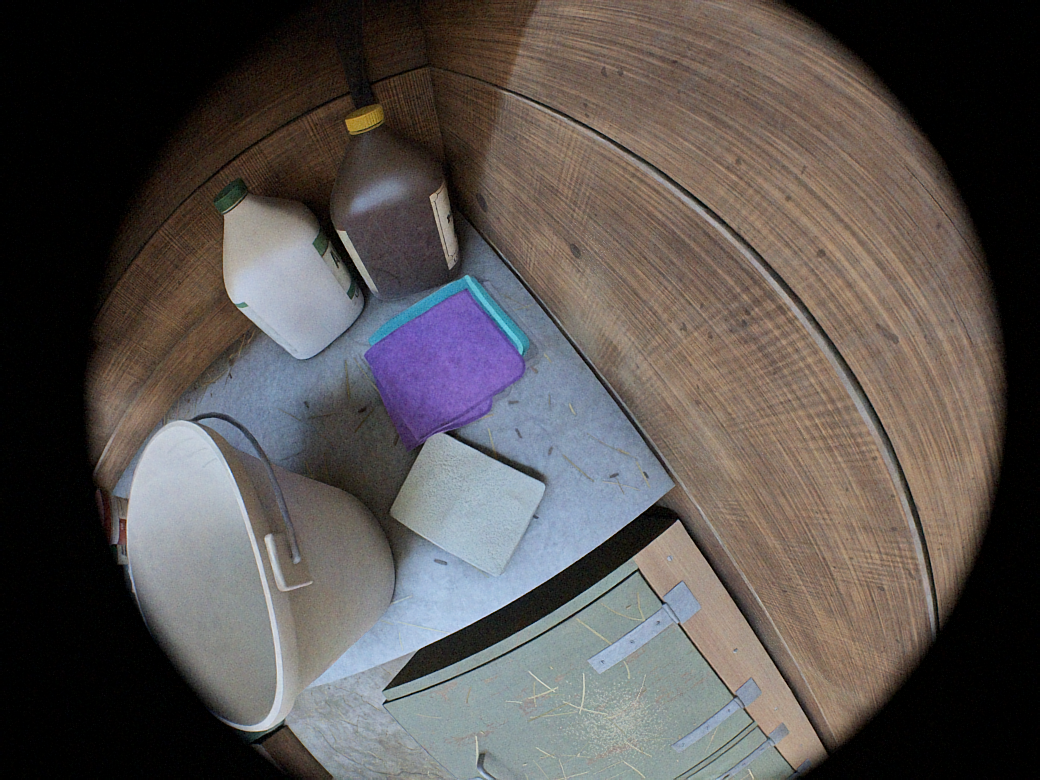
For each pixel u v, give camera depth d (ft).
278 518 0.502
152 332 0.857
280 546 0.418
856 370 0.377
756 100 0.267
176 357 1.046
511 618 1.388
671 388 0.966
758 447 0.721
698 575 1.248
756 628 1.176
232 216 0.671
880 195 0.202
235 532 0.788
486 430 1.263
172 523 0.494
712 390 0.791
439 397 1.232
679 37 0.265
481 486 1.120
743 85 0.263
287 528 0.455
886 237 0.228
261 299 0.890
